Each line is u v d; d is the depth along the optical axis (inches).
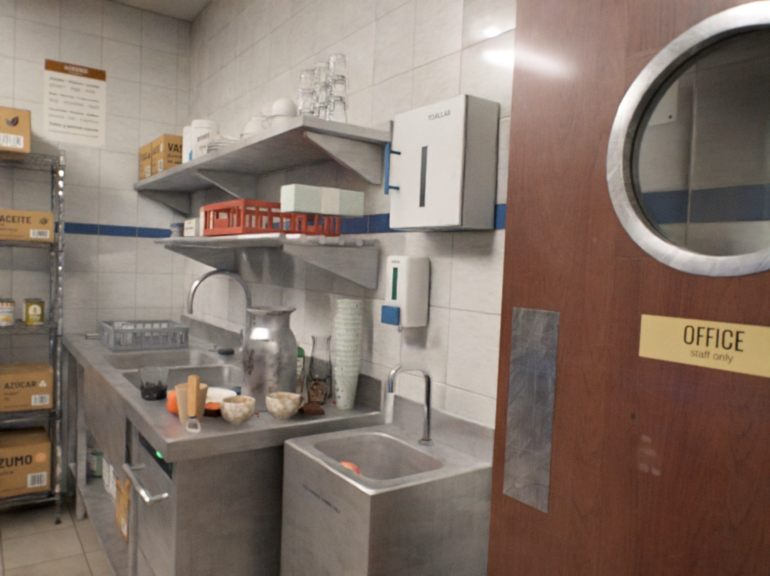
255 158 82.77
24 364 115.34
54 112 118.89
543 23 38.68
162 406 67.39
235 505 61.30
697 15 30.34
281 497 64.35
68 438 122.24
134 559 72.13
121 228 127.87
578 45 36.41
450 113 52.90
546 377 38.30
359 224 74.01
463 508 52.16
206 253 106.32
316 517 53.42
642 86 32.76
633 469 33.23
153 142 118.15
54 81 118.52
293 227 72.58
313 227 81.86
